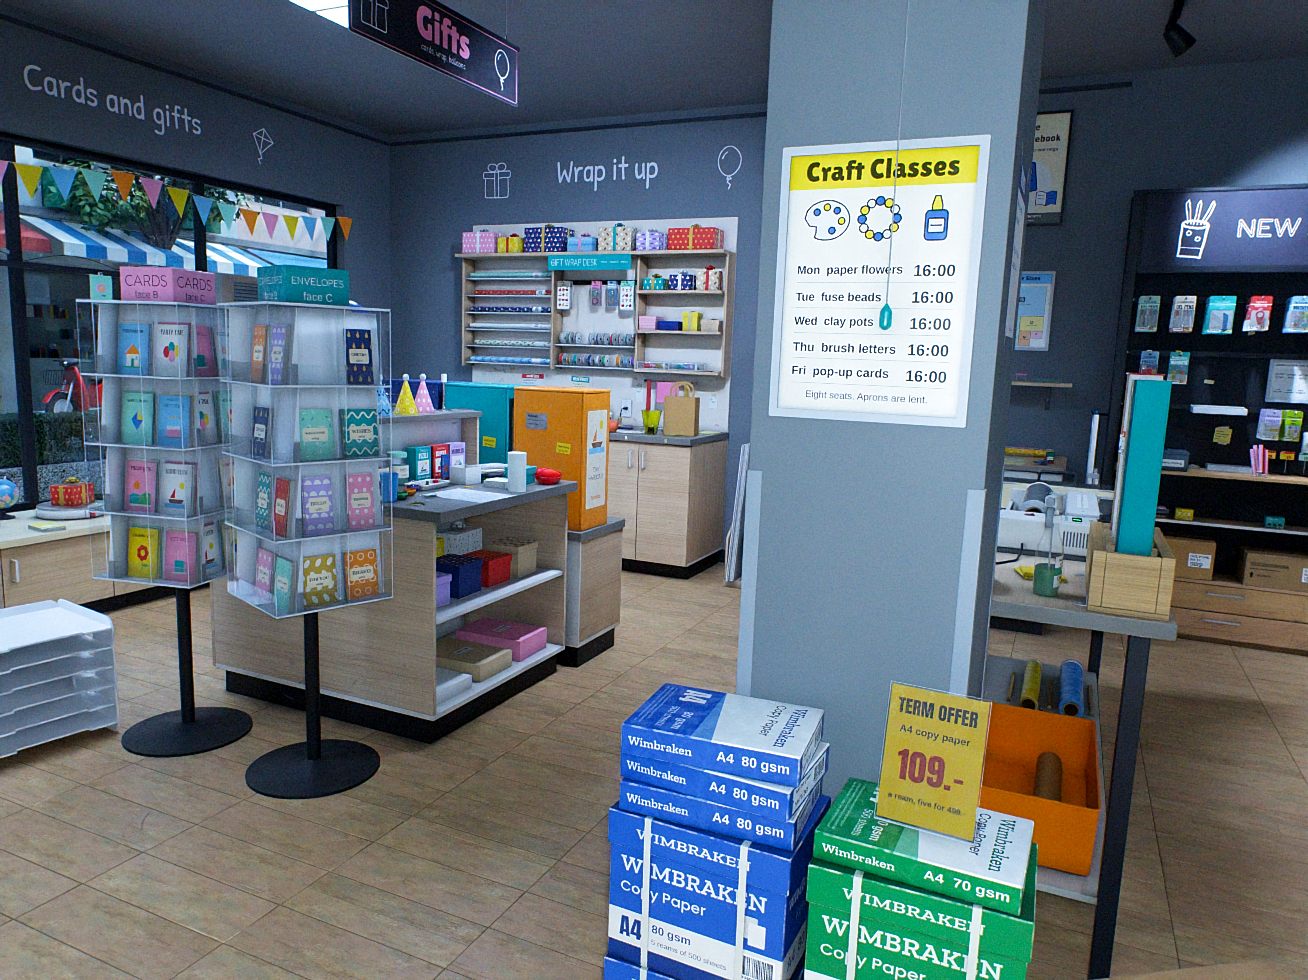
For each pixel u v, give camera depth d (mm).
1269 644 4618
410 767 3026
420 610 3126
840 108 1474
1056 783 2388
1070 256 5091
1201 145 4768
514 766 3060
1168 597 1822
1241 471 4688
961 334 1432
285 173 6093
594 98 5745
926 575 1508
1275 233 4399
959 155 1402
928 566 1505
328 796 2814
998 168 1387
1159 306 4844
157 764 2983
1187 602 4750
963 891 1299
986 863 1318
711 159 5900
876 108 1451
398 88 5677
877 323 1485
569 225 6359
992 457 1551
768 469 1601
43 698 3030
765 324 1571
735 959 1458
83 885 2314
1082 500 2710
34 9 4517
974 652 1603
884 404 1496
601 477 4074
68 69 4755
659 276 6003
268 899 2284
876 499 1527
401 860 2477
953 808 1385
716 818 1458
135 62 5063
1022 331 5236
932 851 1346
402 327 7125
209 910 2231
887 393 1492
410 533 3103
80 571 4396
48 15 4595
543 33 4601
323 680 3364
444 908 2272
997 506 1801
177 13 4502
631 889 1535
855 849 1366
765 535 1619
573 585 3972
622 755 1526
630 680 3906
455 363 6953
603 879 2421
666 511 5604
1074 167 5028
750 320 5922
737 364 5996
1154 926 2302
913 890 1323
